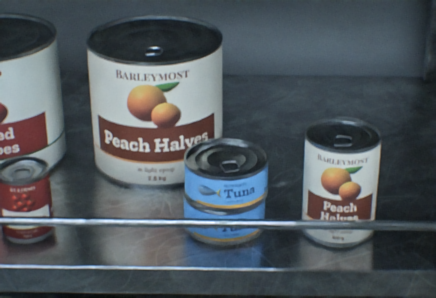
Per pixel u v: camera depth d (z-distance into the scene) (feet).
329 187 2.946
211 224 2.874
